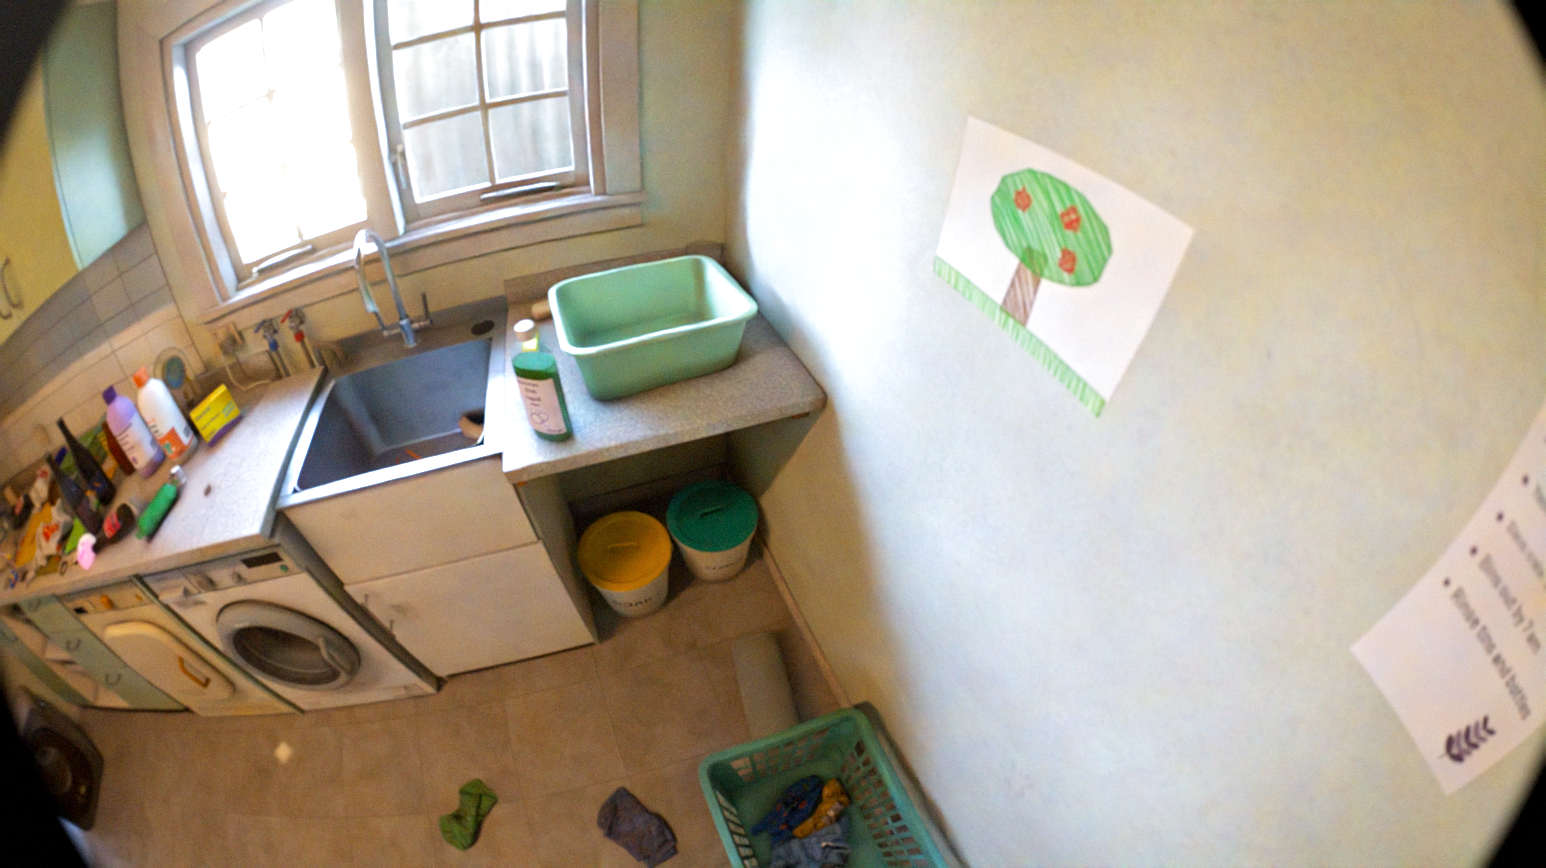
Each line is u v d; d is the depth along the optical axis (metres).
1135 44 0.287
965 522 0.689
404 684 1.106
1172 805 0.358
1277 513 0.275
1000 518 0.617
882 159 0.668
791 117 0.876
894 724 1.051
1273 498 0.278
